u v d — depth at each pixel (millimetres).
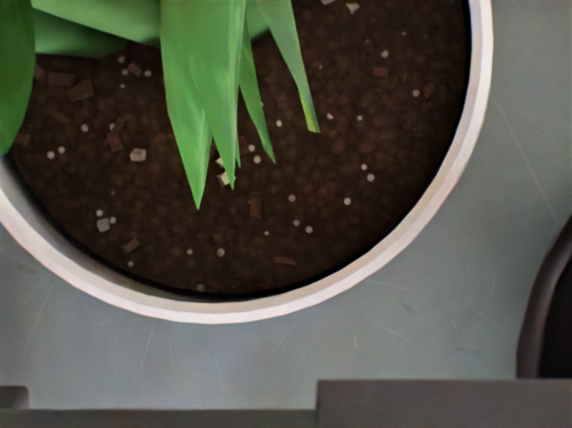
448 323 567
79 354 579
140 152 467
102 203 474
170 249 472
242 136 465
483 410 51
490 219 565
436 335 568
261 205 467
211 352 575
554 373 434
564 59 561
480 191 565
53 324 579
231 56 218
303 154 468
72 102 472
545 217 563
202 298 469
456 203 566
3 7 357
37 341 580
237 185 466
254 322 573
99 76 472
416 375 569
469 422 50
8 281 580
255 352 573
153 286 478
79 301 578
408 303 568
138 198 470
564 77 561
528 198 564
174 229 472
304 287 442
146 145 469
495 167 564
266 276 469
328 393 53
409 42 463
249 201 467
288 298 441
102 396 579
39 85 471
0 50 353
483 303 566
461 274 566
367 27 464
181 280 472
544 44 562
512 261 565
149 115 468
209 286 470
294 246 469
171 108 244
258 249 470
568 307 433
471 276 566
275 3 164
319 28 465
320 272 467
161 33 244
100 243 473
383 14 465
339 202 465
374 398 52
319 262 467
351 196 465
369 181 465
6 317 581
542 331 425
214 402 575
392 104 464
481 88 435
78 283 446
